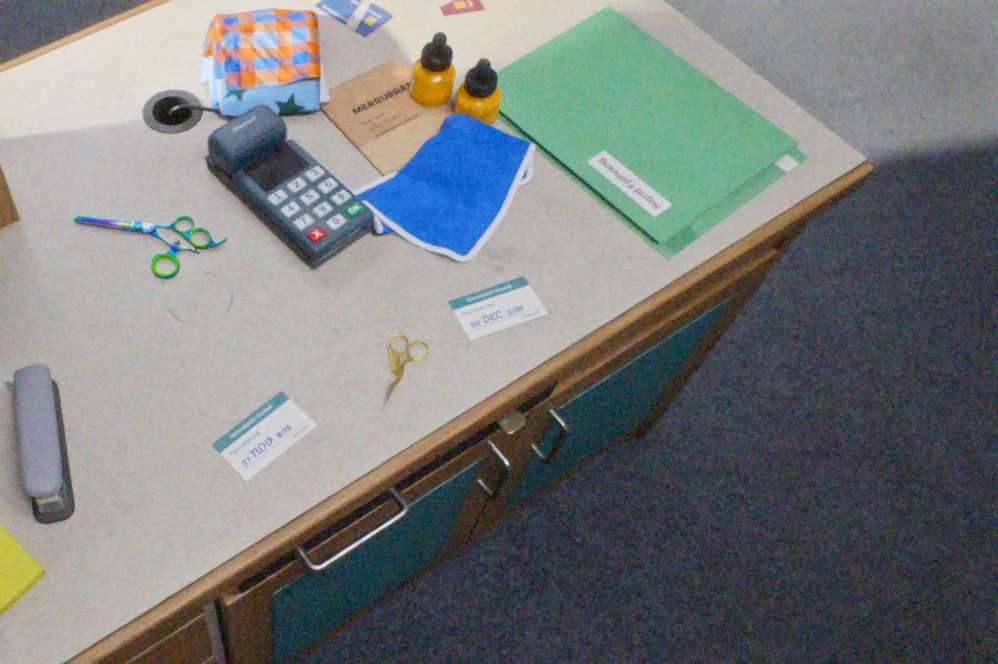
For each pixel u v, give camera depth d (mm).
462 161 1059
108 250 1035
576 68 1164
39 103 1146
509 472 1146
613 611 1579
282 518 880
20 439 858
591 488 1690
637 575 1610
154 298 1003
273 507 885
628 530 1650
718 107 1132
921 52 2250
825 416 1763
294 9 1231
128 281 1014
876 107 2160
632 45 1185
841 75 2211
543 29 1213
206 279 1016
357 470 904
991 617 1575
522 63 1169
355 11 1229
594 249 1037
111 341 976
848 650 1548
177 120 1224
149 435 923
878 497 1682
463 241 1029
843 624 1569
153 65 1179
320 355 968
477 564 1619
